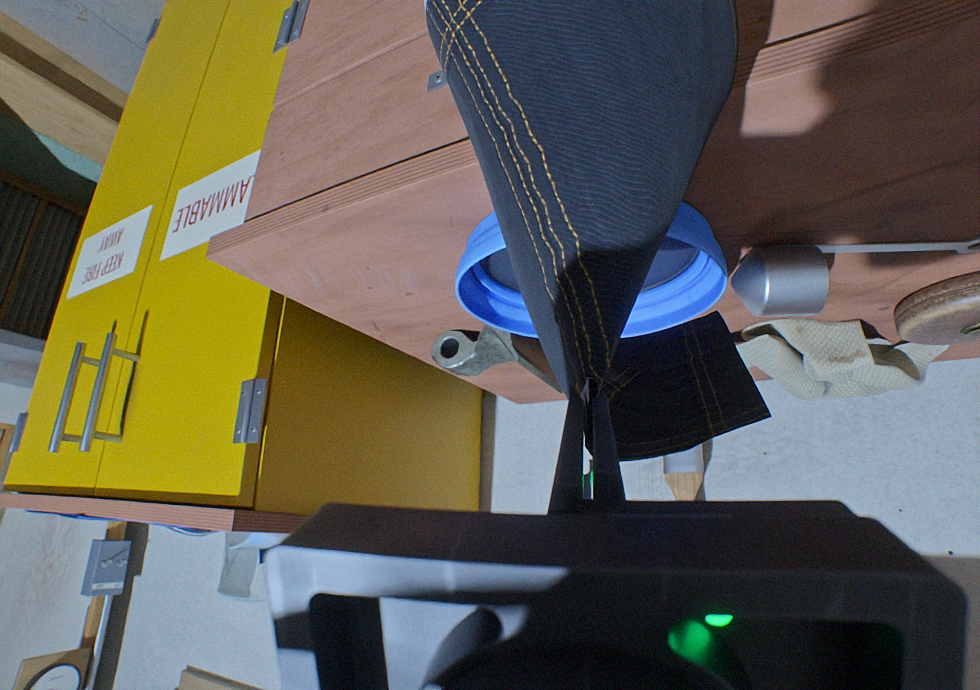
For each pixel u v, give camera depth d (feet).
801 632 0.267
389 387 2.231
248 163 2.086
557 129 0.520
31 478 2.259
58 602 4.037
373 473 2.069
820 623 0.264
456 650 0.266
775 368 1.642
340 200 1.095
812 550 0.238
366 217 1.119
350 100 1.286
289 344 1.789
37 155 4.698
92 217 2.826
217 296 1.899
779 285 1.080
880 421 2.009
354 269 1.354
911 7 0.650
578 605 0.240
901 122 0.779
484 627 0.270
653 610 0.234
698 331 0.780
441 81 1.127
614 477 0.342
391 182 1.034
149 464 1.811
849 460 2.024
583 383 0.543
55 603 4.054
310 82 1.414
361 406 2.065
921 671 0.216
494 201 0.645
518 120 0.540
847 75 0.701
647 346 0.810
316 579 0.263
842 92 0.731
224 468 1.599
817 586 0.220
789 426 2.174
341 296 1.518
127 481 1.853
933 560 1.798
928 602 0.212
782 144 0.848
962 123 0.774
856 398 2.077
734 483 2.214
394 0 1.346
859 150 0.847
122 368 2.114
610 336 0.523
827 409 2.119
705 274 1.221
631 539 0.263
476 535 0.276
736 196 0.998
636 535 0.267
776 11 0.799
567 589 0.240
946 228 1.056
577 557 0.249
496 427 2.850
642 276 0.536
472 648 0.256
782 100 0.756
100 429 2.064
